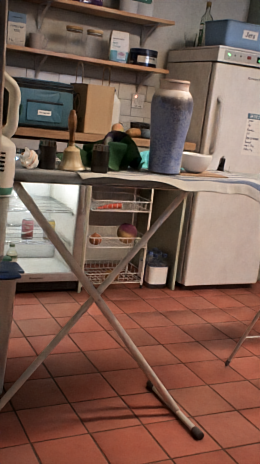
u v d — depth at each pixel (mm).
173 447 1919
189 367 2522
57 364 2402
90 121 3079
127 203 3568
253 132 3473
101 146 1590
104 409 2098
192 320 3091
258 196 1840
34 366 1838
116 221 3935
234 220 3577
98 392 2213
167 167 1735
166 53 3789
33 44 3307
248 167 3522
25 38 3386
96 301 1853
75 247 3215
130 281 3643
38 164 1562
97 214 3860
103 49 3600
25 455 1788
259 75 3391
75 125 1574
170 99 1680
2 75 707
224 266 3633
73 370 2366
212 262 3585
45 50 3219
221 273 3637
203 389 2339
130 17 3419
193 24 3821
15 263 2128
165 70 3558
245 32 3385
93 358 2495
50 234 1721
